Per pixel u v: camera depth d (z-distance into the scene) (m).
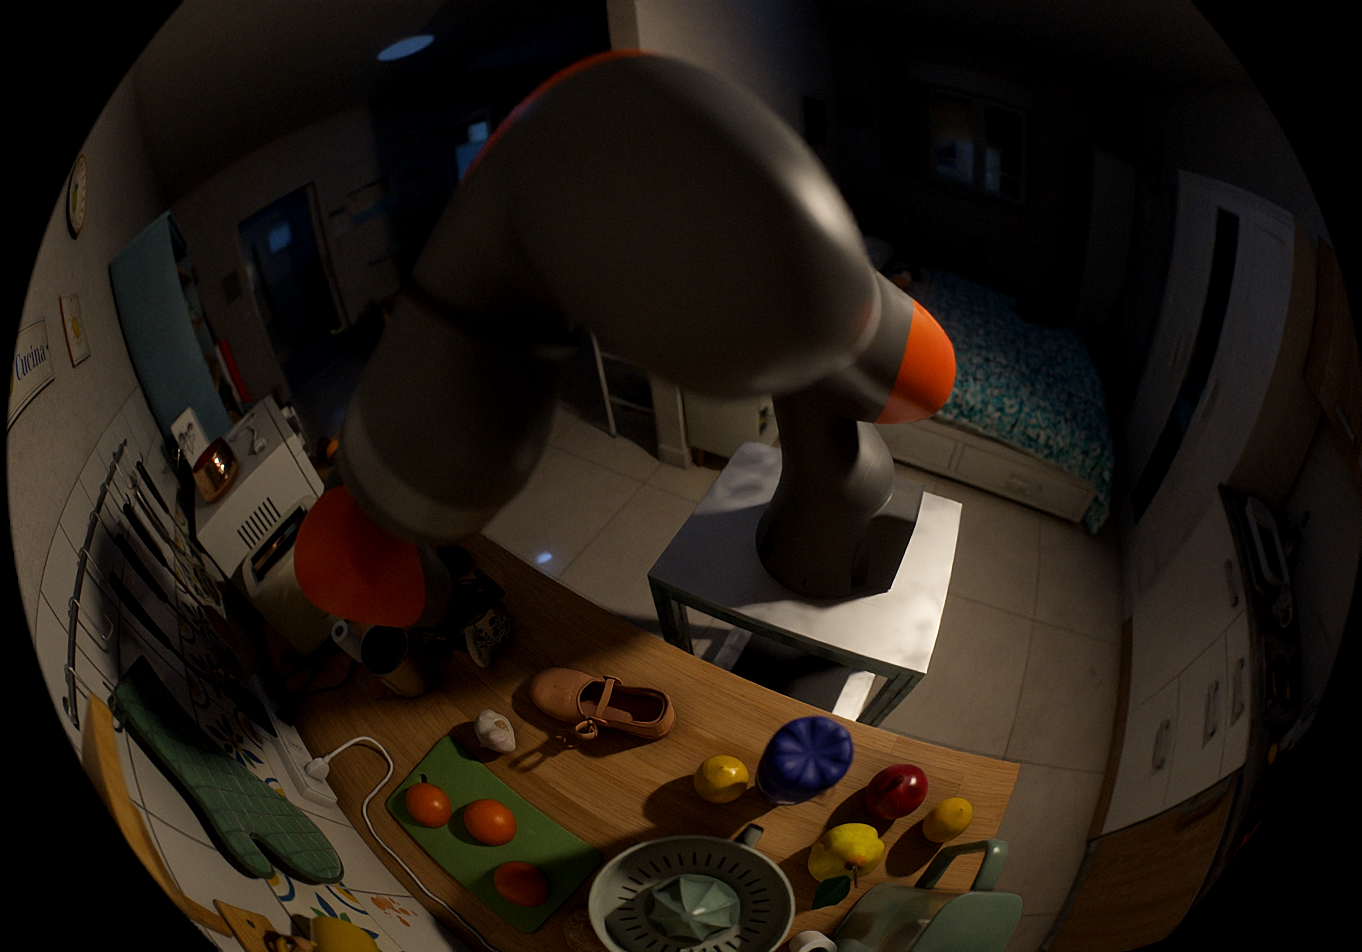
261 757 0.278
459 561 0.741
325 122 2.399
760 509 0.857
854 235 0.161
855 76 3.318
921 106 3.182
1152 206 1.511
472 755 0.497
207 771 0.111
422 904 0.277
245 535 0.589
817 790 0.265
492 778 0.466
